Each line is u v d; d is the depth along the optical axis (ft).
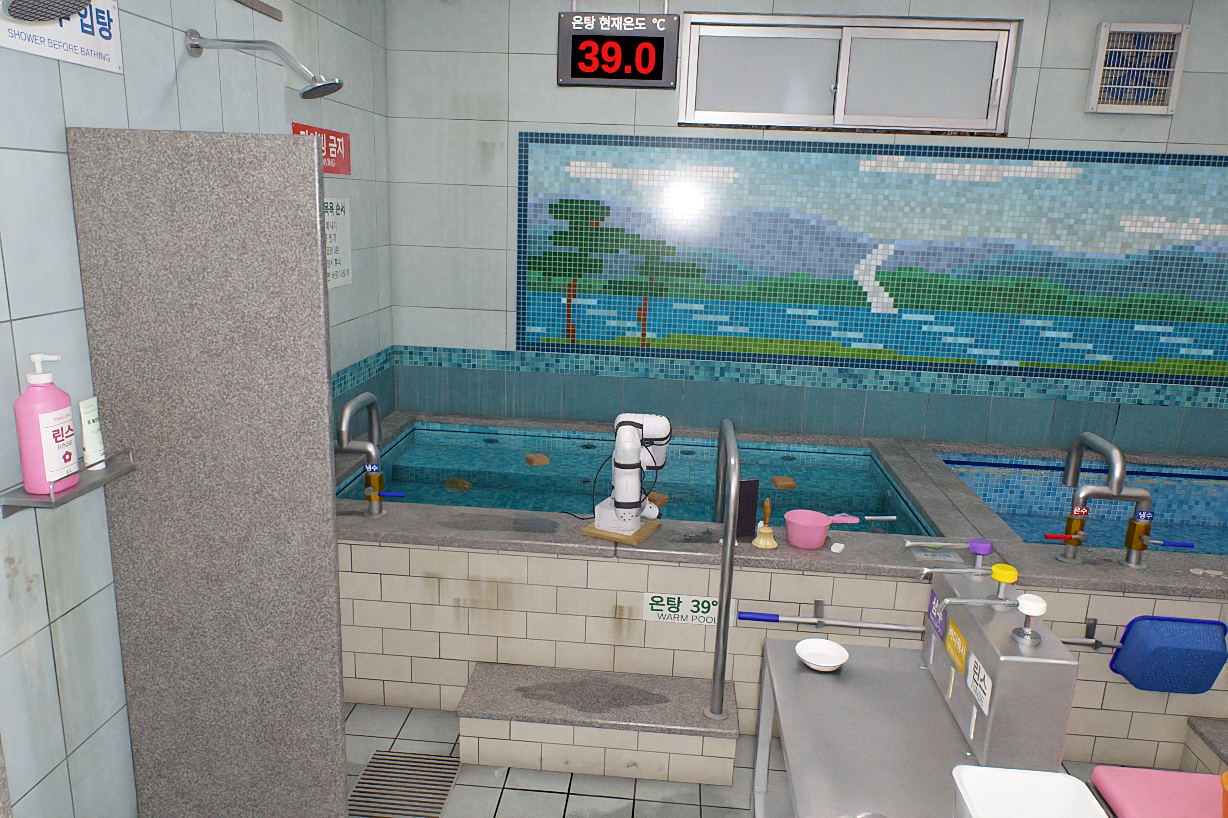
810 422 14.220
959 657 4.911
